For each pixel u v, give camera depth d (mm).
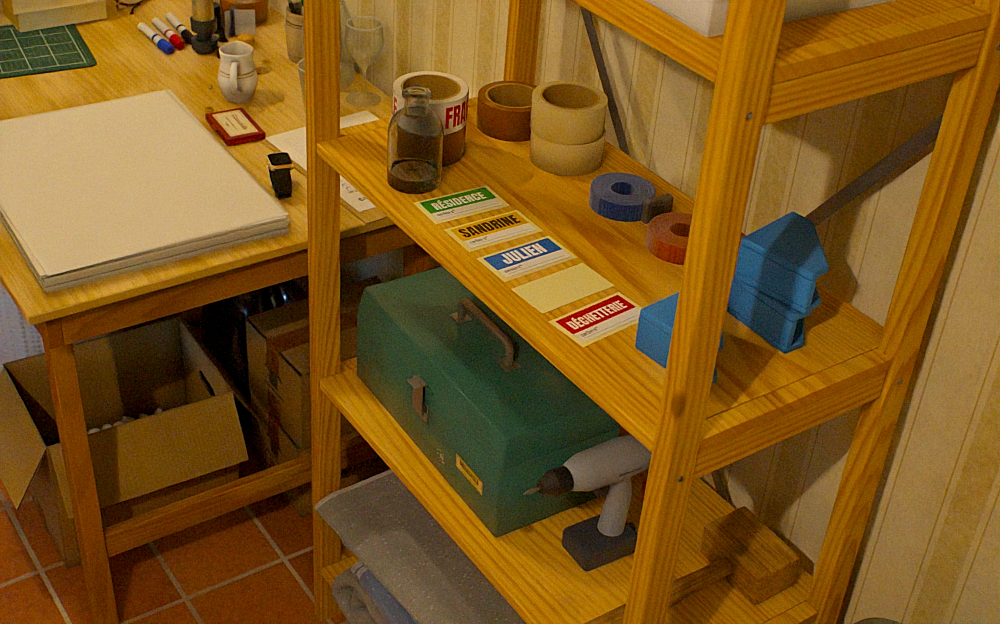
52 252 1921
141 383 2701
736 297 1559
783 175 1703
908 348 1528
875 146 1562
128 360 2654
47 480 2402
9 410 2452
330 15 1778
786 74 1160
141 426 2400
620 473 1720
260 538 2588
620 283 1620
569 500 1883
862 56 1209
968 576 1627
